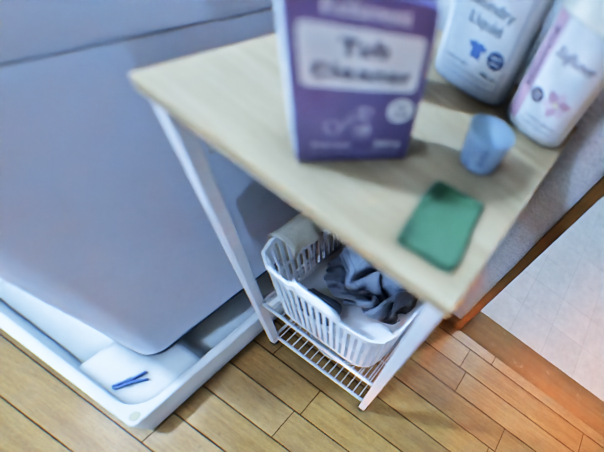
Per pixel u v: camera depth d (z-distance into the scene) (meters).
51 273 0.465
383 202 0.310
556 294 1.450
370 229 0.290
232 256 0.539
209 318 0.921
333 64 0.235
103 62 0.371
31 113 0.347
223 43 0.467
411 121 0.308
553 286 1.467
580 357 1.326
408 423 0.990
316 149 0.294
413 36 0.239
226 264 0.791
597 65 0.355
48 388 0.766
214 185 0.413
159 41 0.402
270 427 0.871
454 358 1.141
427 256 0.292
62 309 0.535
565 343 1.335
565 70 0.372
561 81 0.381
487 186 0.372
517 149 0.429
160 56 0.413
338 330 0.581
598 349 1.377
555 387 1.217
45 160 0.381
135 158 0.464
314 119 0.267
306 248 0.704
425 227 0.308
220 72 0.321
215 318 0.926
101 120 0.403
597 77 0.366
